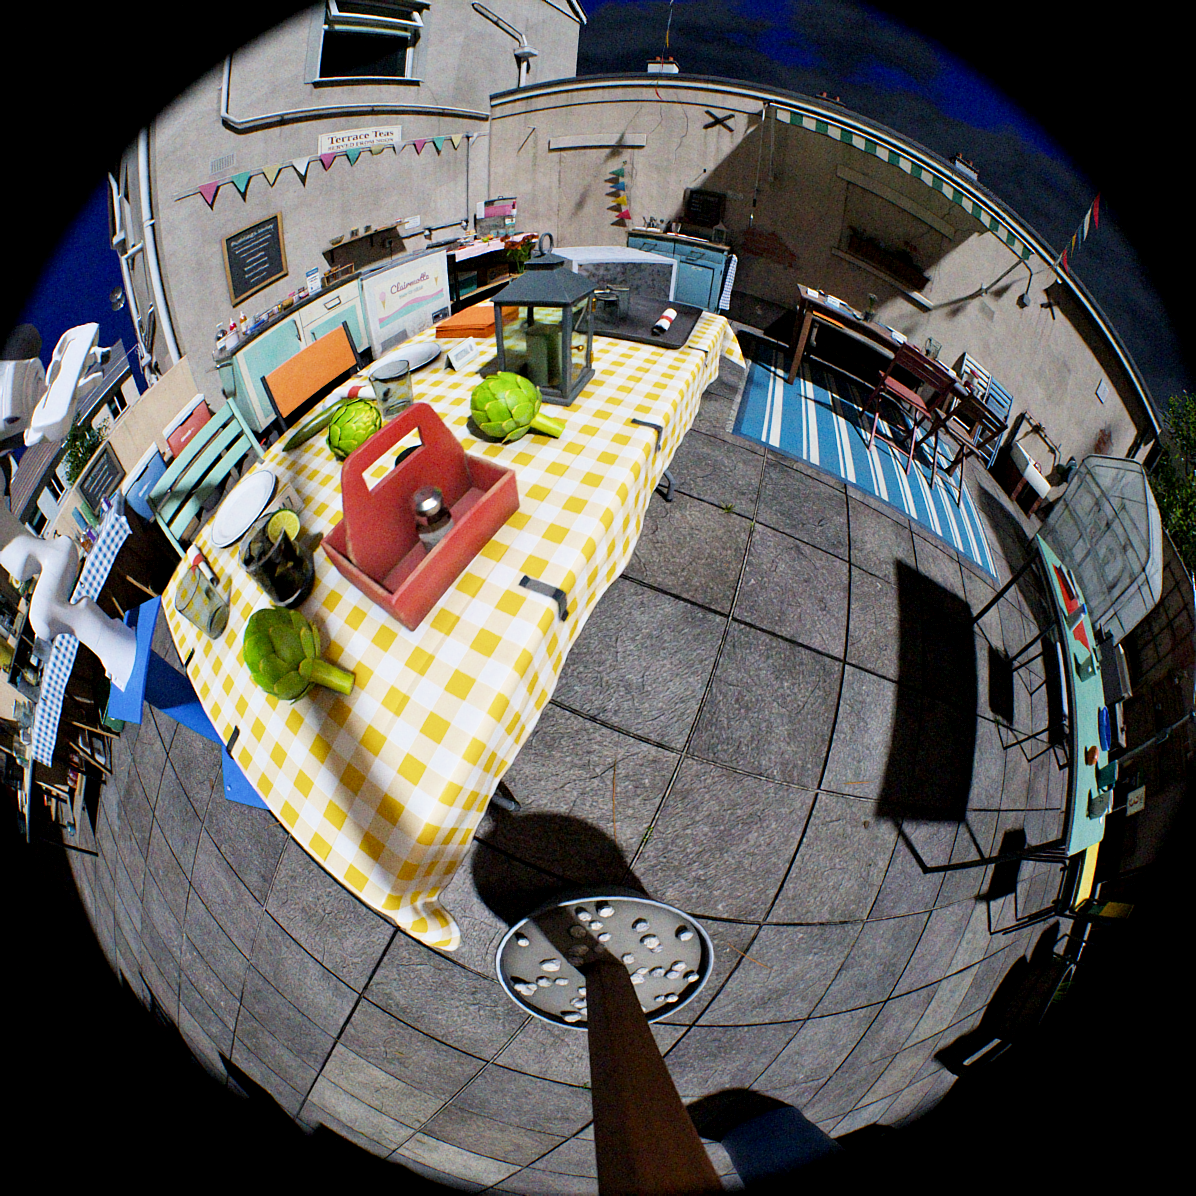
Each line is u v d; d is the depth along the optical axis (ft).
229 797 2.212
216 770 2.376
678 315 3.159
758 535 4.815
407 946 1.841
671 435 2.252
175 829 1.395
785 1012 1.206
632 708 3.556
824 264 6.975
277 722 0.982
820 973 1.507
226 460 2.211
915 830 2.425
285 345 4.617
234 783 2.360
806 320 6.124
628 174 6.791
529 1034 1.260
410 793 0.939
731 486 5.309
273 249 3.398
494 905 2.343
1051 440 4.576
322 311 5.010
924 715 3.316
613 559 1.809
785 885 2.402
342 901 1.984
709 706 3.571
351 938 1.694
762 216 6.594
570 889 2.365
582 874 2.611
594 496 1.627
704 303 9.073
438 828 0.927
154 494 1.430
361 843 0.805
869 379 9.252
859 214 4.662
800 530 4.920
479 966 1.851
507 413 1.625
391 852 0.806
